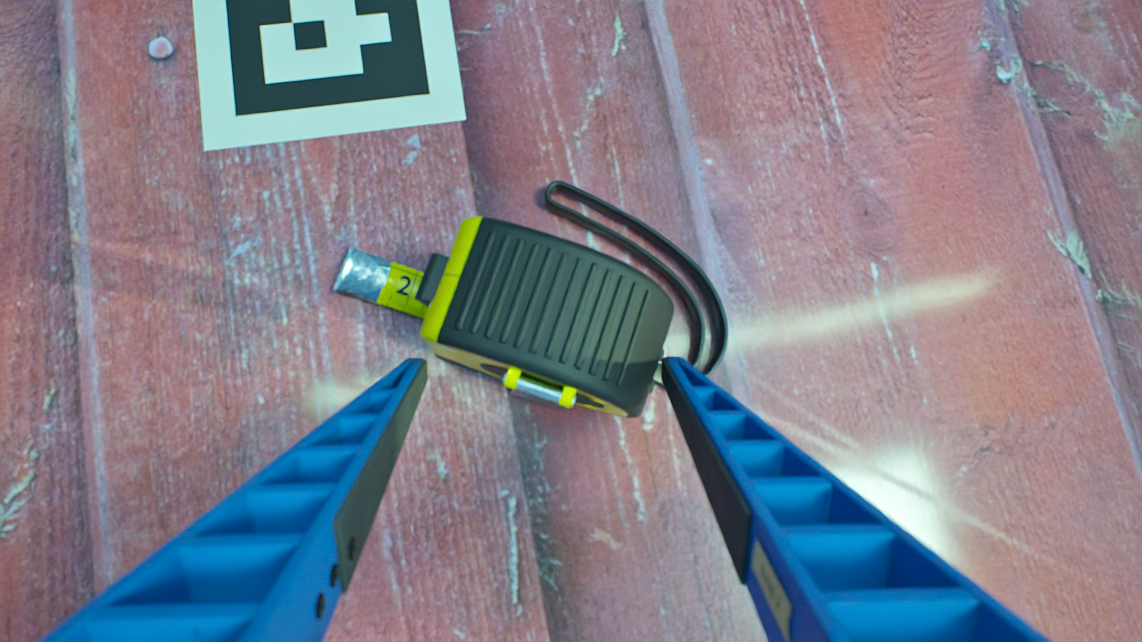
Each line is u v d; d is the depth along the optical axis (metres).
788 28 0.227
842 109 0.223
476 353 0.148
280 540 0.094
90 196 0.201
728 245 0.212
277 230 0.203
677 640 0.190
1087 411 0.210
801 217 0.215
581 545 0.193
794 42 0.227
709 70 0.222
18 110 0.204
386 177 0.208
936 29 0.231
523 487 0.194
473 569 0.190
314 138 0.209
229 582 0.095
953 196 0.220
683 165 0.216
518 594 0.189
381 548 0.189
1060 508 0.204
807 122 0.222
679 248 0.203
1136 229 0.223
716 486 0.122
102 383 0.192
